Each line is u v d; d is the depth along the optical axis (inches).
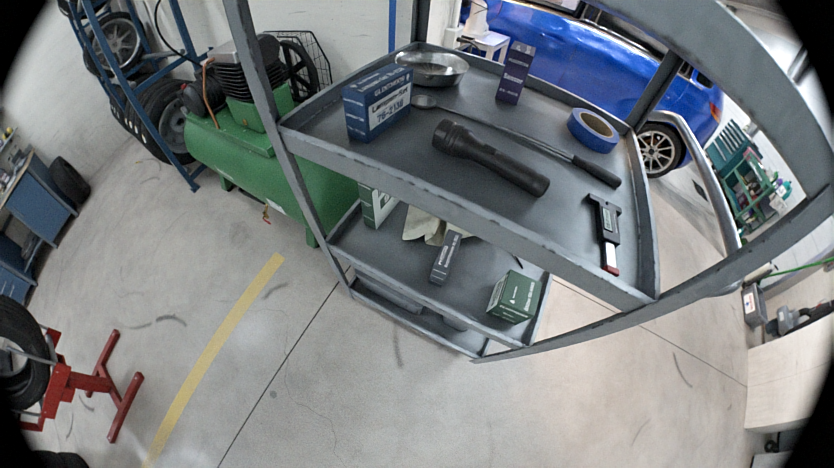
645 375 37.95
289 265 47.66
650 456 27.67
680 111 44.94
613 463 28.68
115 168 61.43
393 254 25.96
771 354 24.51
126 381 28.98
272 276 46.17
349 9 24.72
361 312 44.17
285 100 32.05
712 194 7.84
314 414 34.36
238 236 50.05
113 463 16.84
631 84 50.70
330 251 25.23
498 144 14.34
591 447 31.32
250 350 38.48
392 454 32.00
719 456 20.66
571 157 13.92
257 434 30.95
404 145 13.64
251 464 27.74
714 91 34.27
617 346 41.85
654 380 37.08
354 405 35.88
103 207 51.27
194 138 39.68
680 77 39.40
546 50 58.44
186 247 47.43
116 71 21.69
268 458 29.00
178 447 25.62
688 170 84.42
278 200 35.67
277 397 34.98
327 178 32.10
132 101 28.70
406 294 23.68
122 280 40.48
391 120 14.14
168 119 45.23
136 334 35.02
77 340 28.57
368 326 42.98
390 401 36.68
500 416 35.76
